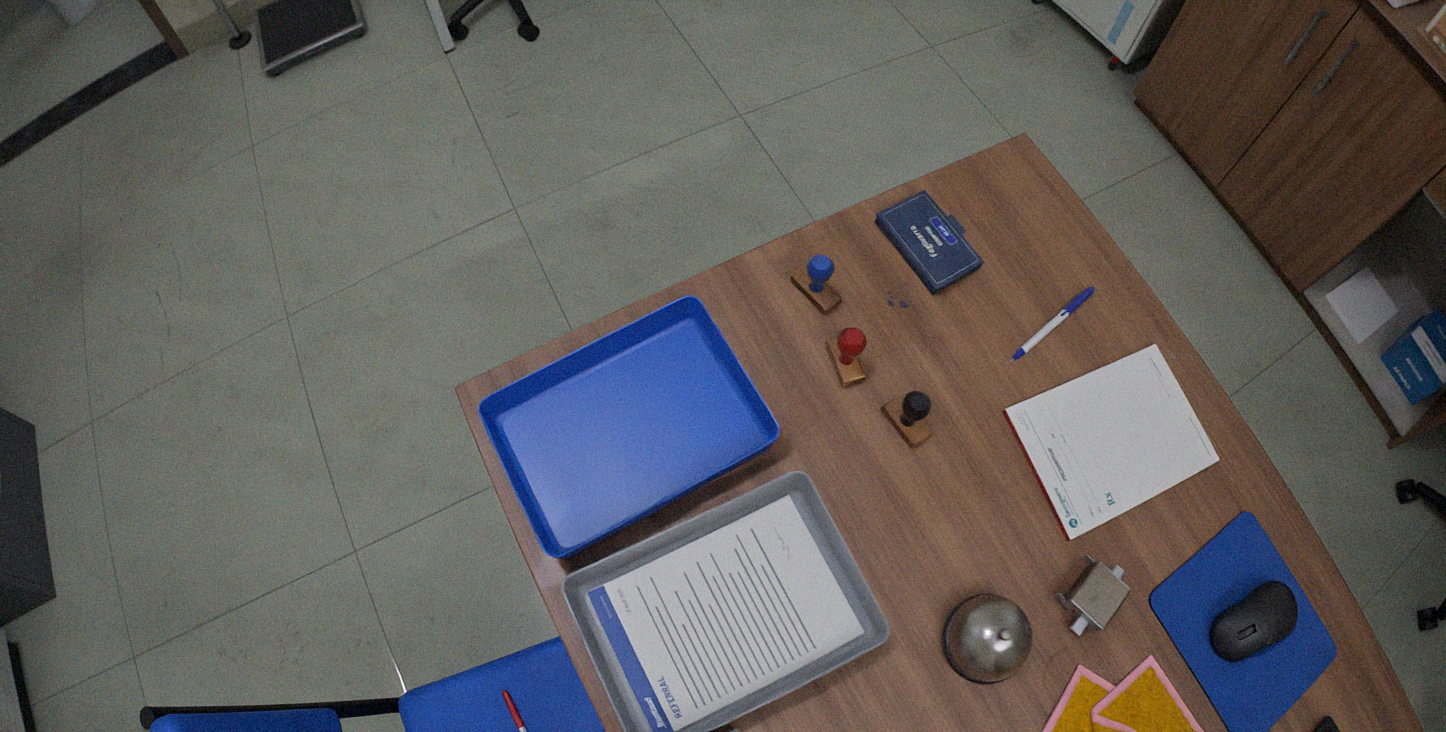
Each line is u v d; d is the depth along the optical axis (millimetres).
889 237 850
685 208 1765
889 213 852
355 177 1797
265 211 1754
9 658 1180
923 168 1832
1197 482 743
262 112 1894
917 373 789
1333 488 1507
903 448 756
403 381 1574
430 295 1661
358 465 1494
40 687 1237
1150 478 737
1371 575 1418
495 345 1614
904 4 2085
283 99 1913
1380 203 1332
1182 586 694
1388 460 1535
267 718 644
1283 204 1589
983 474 745
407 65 1958
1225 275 1735
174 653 1306
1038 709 651
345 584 1392
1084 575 686
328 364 1585
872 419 768
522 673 930
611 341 766
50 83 1991
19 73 2027
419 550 1428
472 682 922
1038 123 1910
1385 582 1411
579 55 1969
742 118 1884
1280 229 1628
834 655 669
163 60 2003
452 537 1441
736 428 759
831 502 732
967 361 796
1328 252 1517
